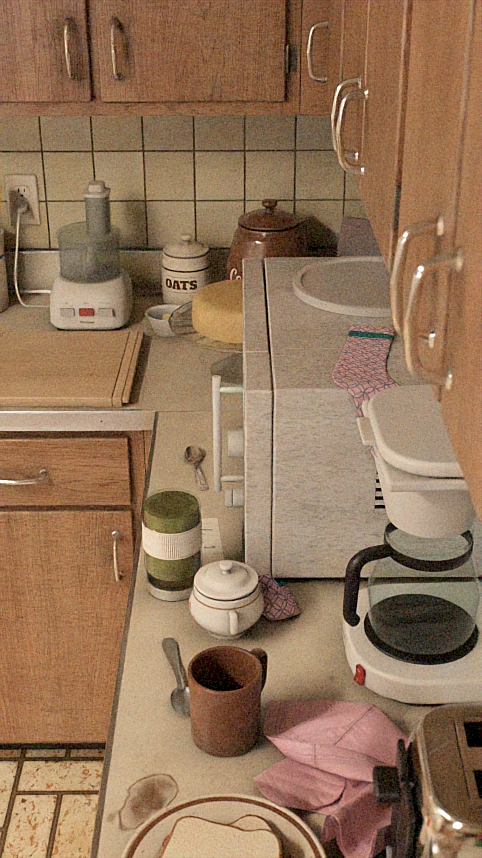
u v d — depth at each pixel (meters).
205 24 1.994
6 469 2.077
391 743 1.207
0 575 2.187
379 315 1.600
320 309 1.622
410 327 0.821
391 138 1.164
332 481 1.438
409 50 1.094
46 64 2.025
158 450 1.868
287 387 1.383
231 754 1.224
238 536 1.630
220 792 1.183
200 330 2.066
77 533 2.143
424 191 0.960
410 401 1.277
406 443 1.186
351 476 1.435
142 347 2.263
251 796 1.150
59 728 2.370
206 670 1.255
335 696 1.318
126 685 1.336
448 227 0.851
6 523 2.132
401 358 1.462
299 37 2.021
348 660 1.353
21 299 2.512
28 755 2.502
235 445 1.463
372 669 1.301
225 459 1.839
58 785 2.420
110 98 2.053
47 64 2.025
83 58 2.020
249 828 1.105
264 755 1.231
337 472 1.432
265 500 1.452
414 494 1.210
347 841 1.106
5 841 2.283
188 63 2.025
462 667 1.300
